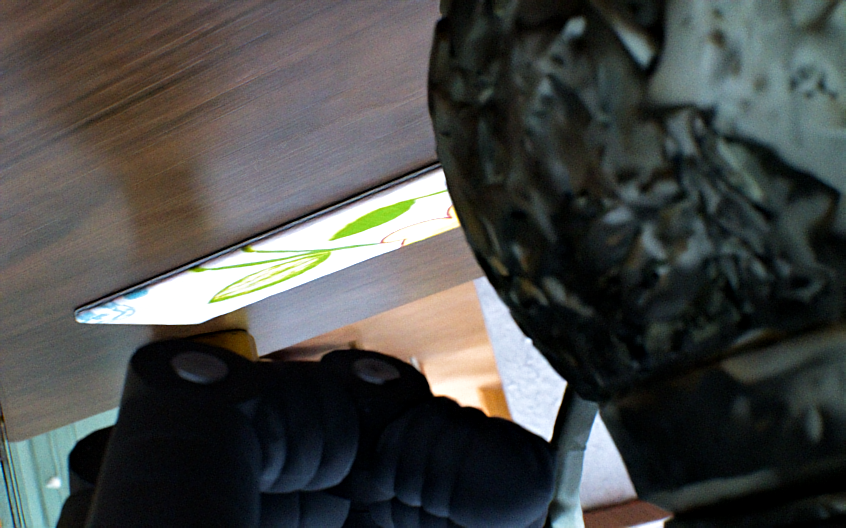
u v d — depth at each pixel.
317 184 0.269
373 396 0.136
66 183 0.228
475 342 7.107
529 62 0.109
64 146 0.210
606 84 0.103
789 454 0.104
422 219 0.309
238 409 0.127
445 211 0.307
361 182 0.276
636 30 0.100
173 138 0.220
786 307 0.101
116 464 0.113
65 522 0.135
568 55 0.105
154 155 0.226
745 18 0.093
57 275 0.287
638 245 0.106
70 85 0.187
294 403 0.133
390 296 0.416
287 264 0.319
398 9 0.191
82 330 0.348
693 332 0.107
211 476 0.112
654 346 0.111
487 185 0.121
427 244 0.354
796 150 0.094
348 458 0.136
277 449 0.131
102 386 0.442
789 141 0.094
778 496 0.110
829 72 0.091
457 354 7.420
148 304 0.322
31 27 0.166
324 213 0.291
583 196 0.108
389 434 0.137
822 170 0.093
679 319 0.108
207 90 0.203
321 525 0.153
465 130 0.122
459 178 0.127
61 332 0.344
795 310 0.101
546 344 0.128
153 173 0.235
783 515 0.107
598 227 0.108
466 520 0.137
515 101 0.111
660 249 0.104
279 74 0.204
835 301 0.099
